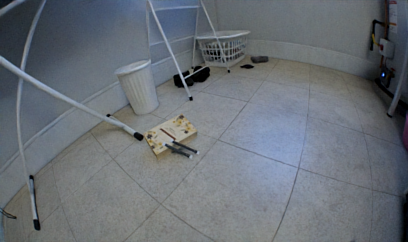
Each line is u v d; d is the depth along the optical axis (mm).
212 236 297
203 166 481
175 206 375
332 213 259
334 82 838
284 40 1234
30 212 281
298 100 713
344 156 387
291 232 262
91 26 609
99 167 514
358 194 262
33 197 335
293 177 388
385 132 385
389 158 285
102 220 332
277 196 353
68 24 498
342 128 493
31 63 397
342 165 363
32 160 456
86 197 397
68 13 472
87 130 739
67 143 642
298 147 475
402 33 252
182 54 1234
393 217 123
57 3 394
